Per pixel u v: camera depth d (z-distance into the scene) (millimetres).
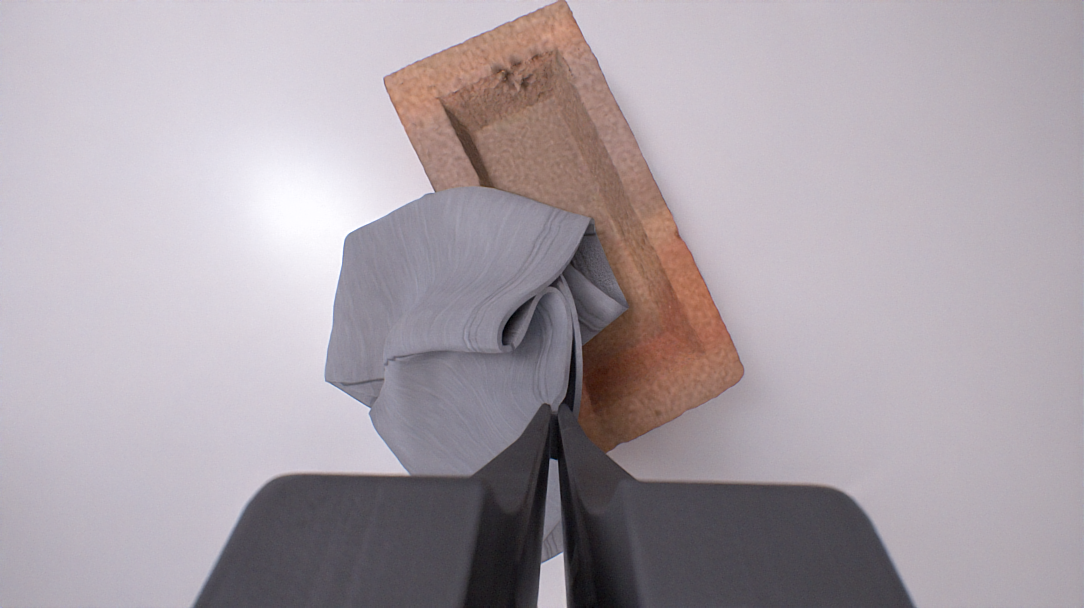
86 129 270
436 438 250
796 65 291
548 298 178
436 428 249
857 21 294
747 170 287
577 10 286
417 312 193
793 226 287
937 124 294
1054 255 294
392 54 280
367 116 277
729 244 285
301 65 277
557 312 176
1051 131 298
